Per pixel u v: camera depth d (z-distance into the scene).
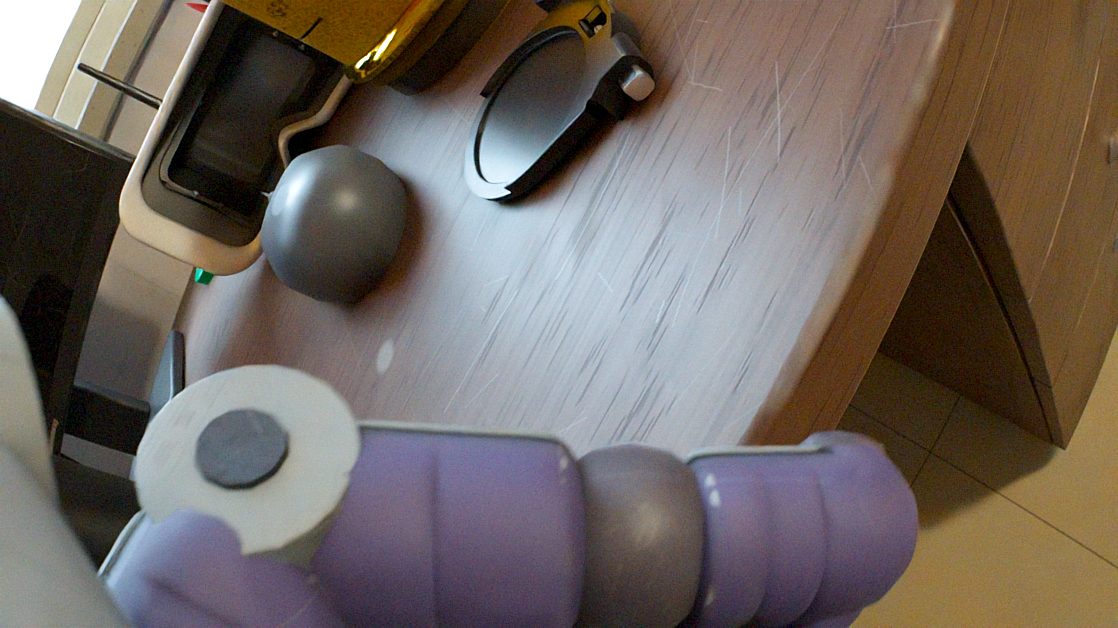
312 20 0.206
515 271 0.155
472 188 0.176
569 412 0.126
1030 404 0.426
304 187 0.203
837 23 0.105
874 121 0.094
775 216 0.104
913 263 0.102
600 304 0.129
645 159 0.134
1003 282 0.222
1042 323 0.251
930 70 0.088
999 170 0.160
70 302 0.415
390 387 0.184
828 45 0.105
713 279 0.110
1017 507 0.588
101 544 0.310
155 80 0.573
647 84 0.136
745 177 0.112
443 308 0.176
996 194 0.163
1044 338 0.265
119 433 0.520
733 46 0.124
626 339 0.121
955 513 0.649
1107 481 0.505
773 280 0.100
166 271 0.656
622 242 0.131
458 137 0.206
